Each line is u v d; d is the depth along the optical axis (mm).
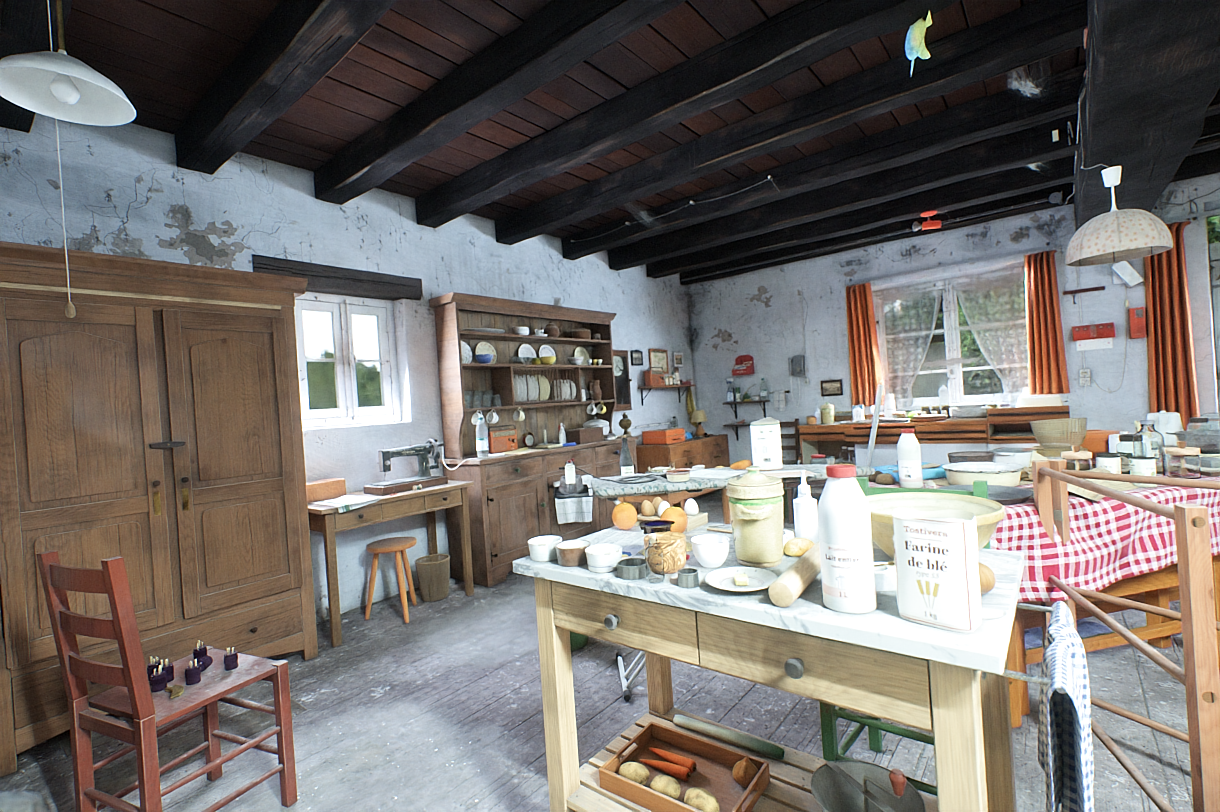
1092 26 1908
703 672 2453
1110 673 2223
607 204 3941
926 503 1310
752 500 1231
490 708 2274
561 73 2335
